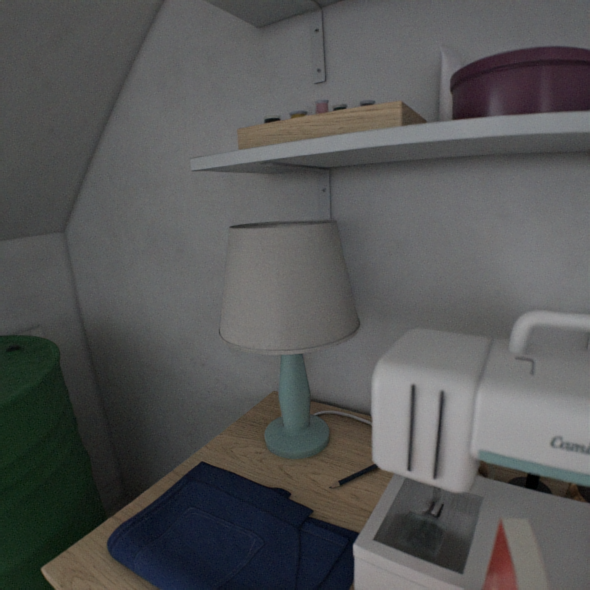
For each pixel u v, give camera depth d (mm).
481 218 561
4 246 1059
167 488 569
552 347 336
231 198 805
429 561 336
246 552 434
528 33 457
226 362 953
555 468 256
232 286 543
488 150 471
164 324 1049
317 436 658
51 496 664
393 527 381
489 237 562
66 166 994
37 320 1171
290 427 656
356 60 592
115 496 1460
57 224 1168
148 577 393
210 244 873
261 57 679
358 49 585
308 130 482
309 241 510
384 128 404
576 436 244
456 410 290
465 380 295
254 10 589
